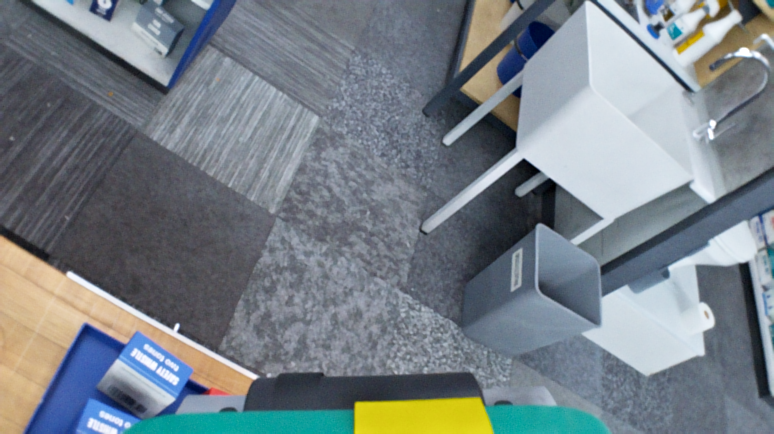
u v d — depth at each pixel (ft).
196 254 5.833
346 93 8.178
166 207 5.884
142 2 6.345
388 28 9.481
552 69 6.751
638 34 7.209
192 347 2.220
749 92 6.655
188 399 0.666
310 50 8.194
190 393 2.114
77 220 5.294
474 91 8.590
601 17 7.042
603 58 7.397
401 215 7.655
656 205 7.194
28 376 1.831
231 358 5.527
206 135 6.566
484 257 8.152
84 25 5.872
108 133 5.887
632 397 8.541
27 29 5.865
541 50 7.342
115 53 6.003
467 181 8.724
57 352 1.923
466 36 9.360
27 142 5.337
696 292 9.034
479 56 8.073
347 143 7.730
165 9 6.597
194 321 5.496
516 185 9.364
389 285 7.007
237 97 7.072
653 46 7.270
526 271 6.613
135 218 5.639
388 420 0.328
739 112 6.647
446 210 7.381
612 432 7.940
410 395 0.525
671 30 7.617
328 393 0.528
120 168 5.789
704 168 6.525
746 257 7.678
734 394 10.312
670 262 7.612
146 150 6.051
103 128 5.880
